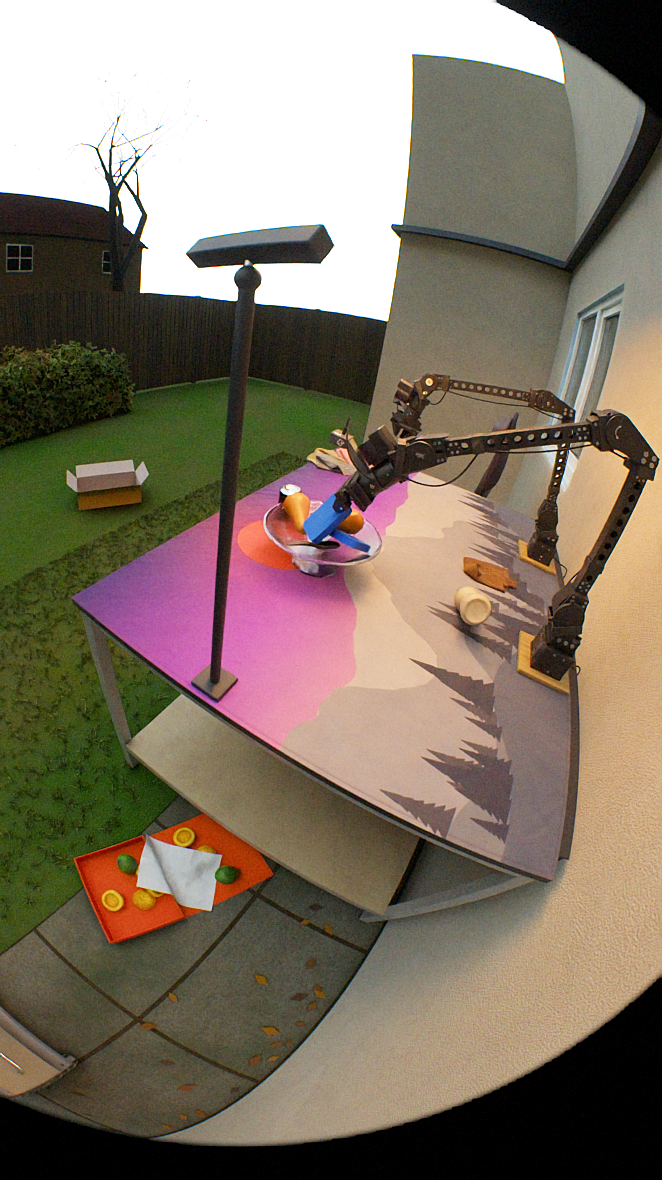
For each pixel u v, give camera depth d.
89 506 2.836
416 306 2.852
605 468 0.947
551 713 0.589
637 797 0.287
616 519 0.496
